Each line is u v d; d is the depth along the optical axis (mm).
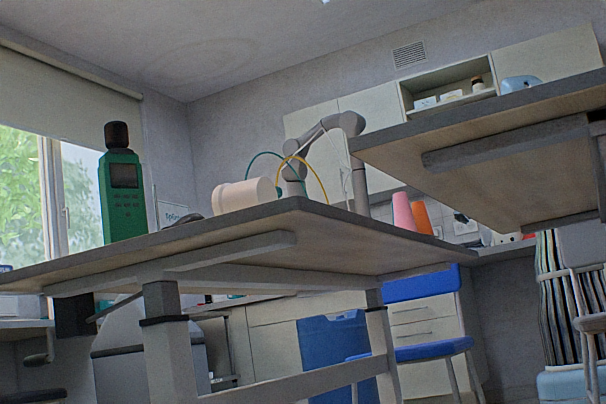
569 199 1665
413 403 3634
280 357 3949
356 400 2426
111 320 2668
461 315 2677
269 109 4856
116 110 4359
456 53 4284
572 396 2604
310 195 4272
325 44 4549
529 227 2013
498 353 3959
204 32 4108
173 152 4894
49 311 2953
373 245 1466
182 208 4837
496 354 3963
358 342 3196
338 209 1112
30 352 3126
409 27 4448
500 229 2034
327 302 3858
